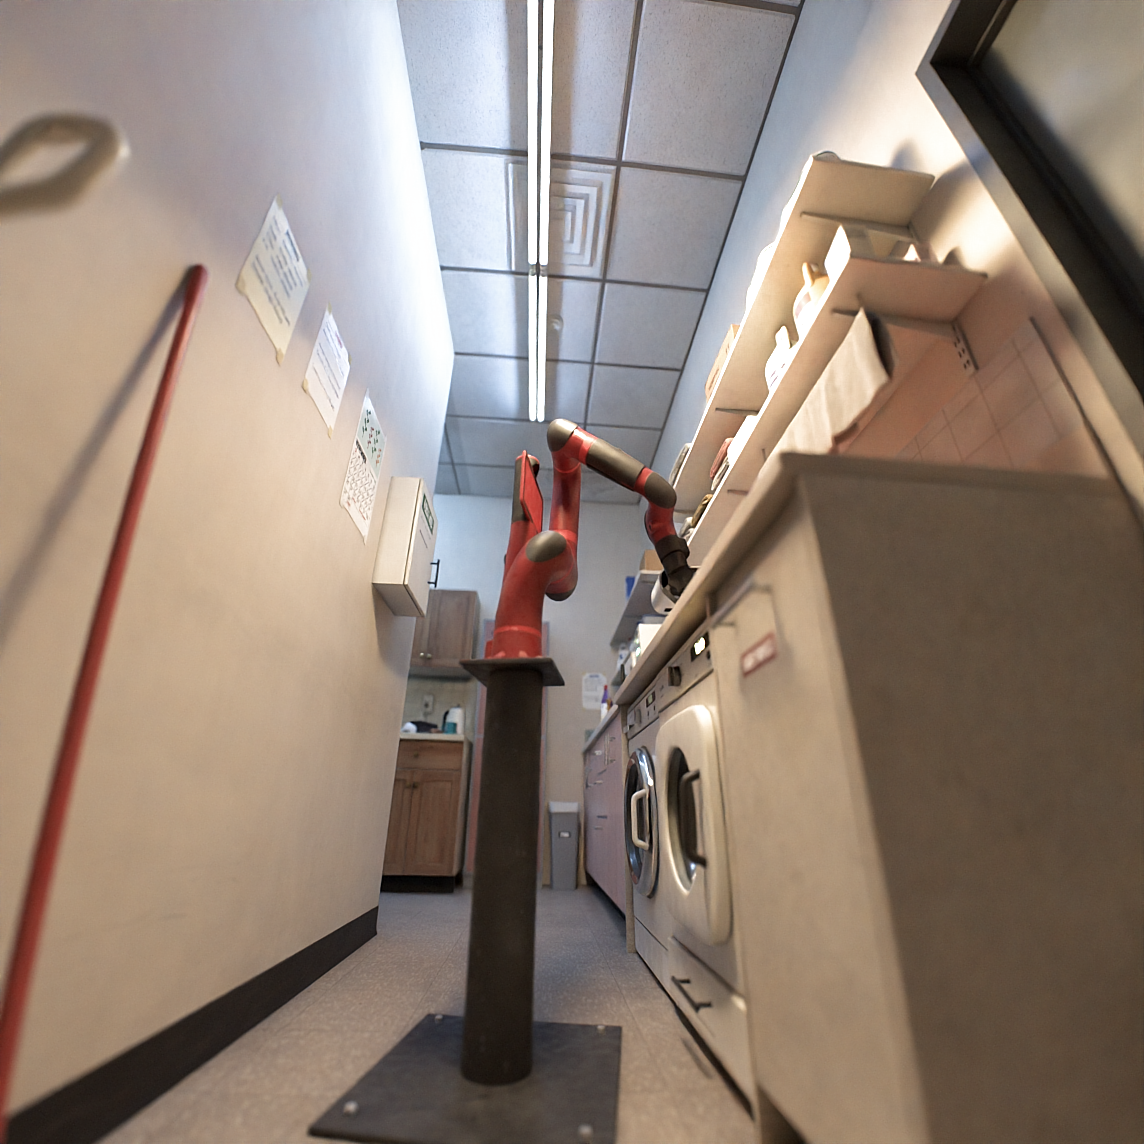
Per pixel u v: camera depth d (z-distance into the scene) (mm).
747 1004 798
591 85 2088
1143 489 731
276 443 1193
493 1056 906
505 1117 793
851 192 1194
